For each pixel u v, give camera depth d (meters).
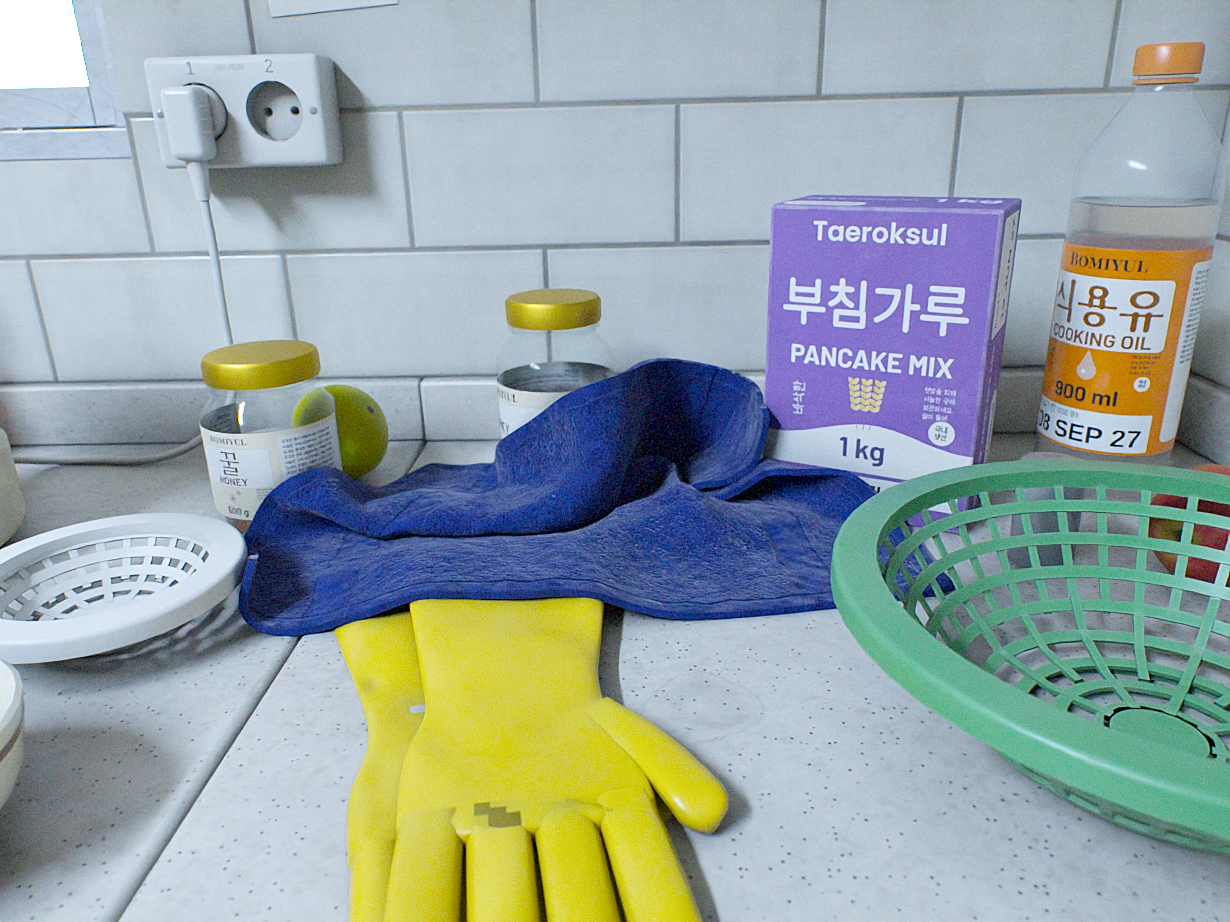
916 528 0.561
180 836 0.331
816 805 0.338
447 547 0.503
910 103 0.648
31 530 0.590
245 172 0.677
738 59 0.641
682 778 0.331
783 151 0.662
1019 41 0.633
